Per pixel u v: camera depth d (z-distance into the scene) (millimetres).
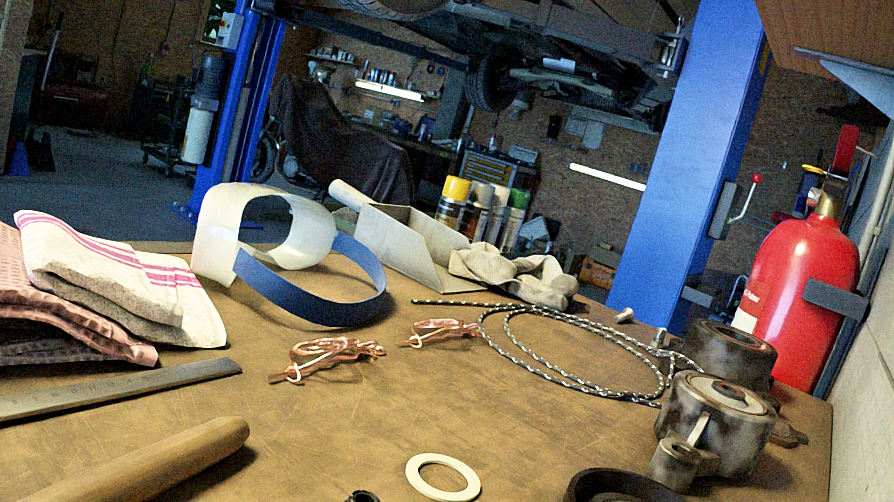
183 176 5294
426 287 620
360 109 8255
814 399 603
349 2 1607
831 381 694
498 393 403
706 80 1966
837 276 660
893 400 300
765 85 5027
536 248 5954
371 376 373
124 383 267
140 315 312
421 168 7520
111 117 6828
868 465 291
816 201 716
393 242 650
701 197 1982
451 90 7045
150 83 7083
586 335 611
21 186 3437
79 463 207
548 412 394
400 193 5148
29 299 248
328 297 499
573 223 6248
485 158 6232
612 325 685
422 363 418
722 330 591
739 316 756
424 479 277
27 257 275
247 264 405
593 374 496
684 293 2025
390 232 653
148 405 264
